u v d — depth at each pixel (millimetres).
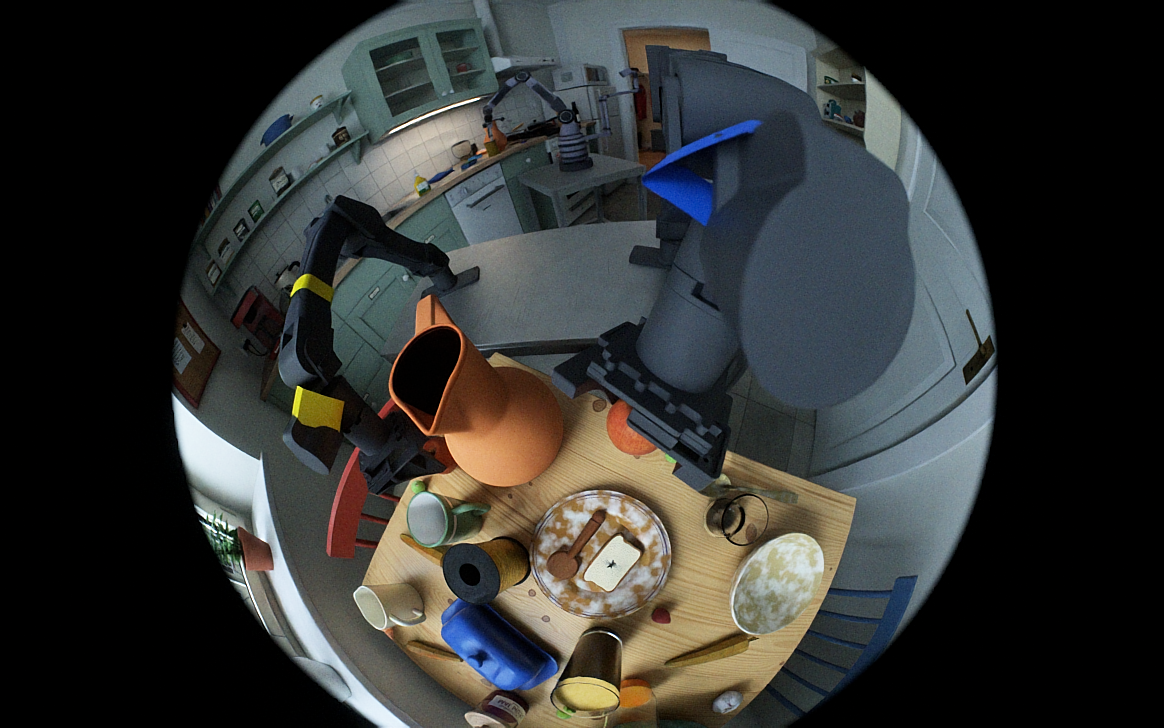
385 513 700
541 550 282
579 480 341
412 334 562
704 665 152
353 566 326
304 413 148
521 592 261
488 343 495
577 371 157
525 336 487
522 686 153
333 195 707
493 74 828
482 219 1273
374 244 299
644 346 140
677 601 228
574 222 2135
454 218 1112
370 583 253
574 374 154
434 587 264
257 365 497
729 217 51
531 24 682
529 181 1189
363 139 645
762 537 247
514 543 295
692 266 104
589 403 400
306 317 159
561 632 222
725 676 126
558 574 262
